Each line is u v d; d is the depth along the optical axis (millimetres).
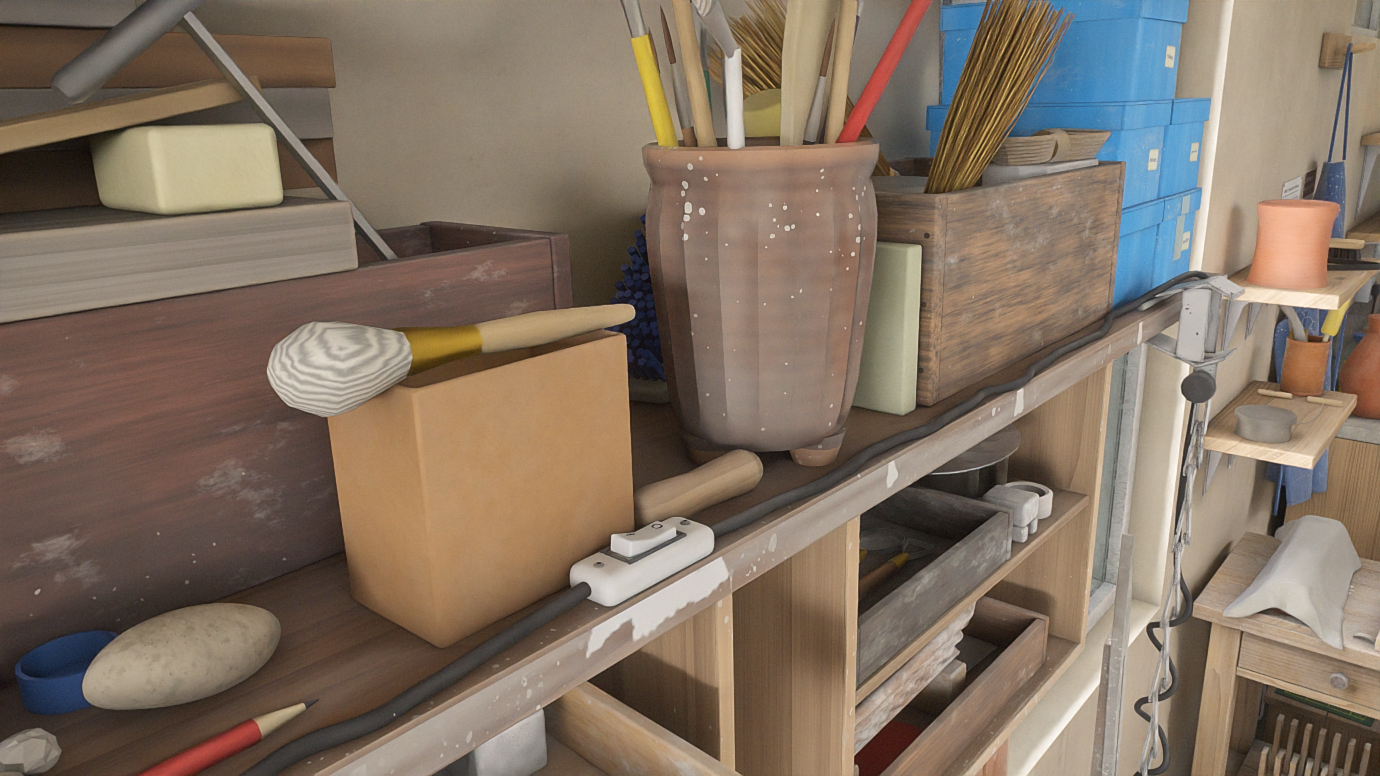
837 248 442
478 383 327
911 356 558
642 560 368
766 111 600
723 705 506
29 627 324
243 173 354
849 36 491
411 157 556
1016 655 872
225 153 348
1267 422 1993
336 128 520
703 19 374
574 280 666
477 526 337
